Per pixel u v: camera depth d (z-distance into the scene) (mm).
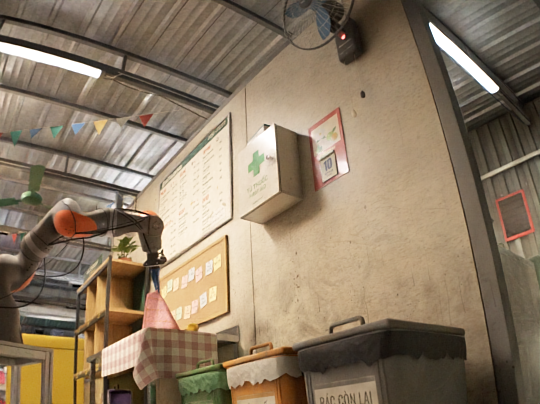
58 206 1854
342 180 1761
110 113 3574
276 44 2963
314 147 1925
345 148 1768
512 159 3637
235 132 2521
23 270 1898
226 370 1503
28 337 4148
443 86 1424
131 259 3315
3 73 2855
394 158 1563
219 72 3235
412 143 1506
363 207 1651
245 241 2254
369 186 1641
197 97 3187
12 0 2198
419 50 1525
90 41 2698
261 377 1286
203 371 1559
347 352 1042
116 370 2114
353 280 1638
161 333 1907
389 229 1538
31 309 7615
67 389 4216
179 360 1913
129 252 3661
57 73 3003
